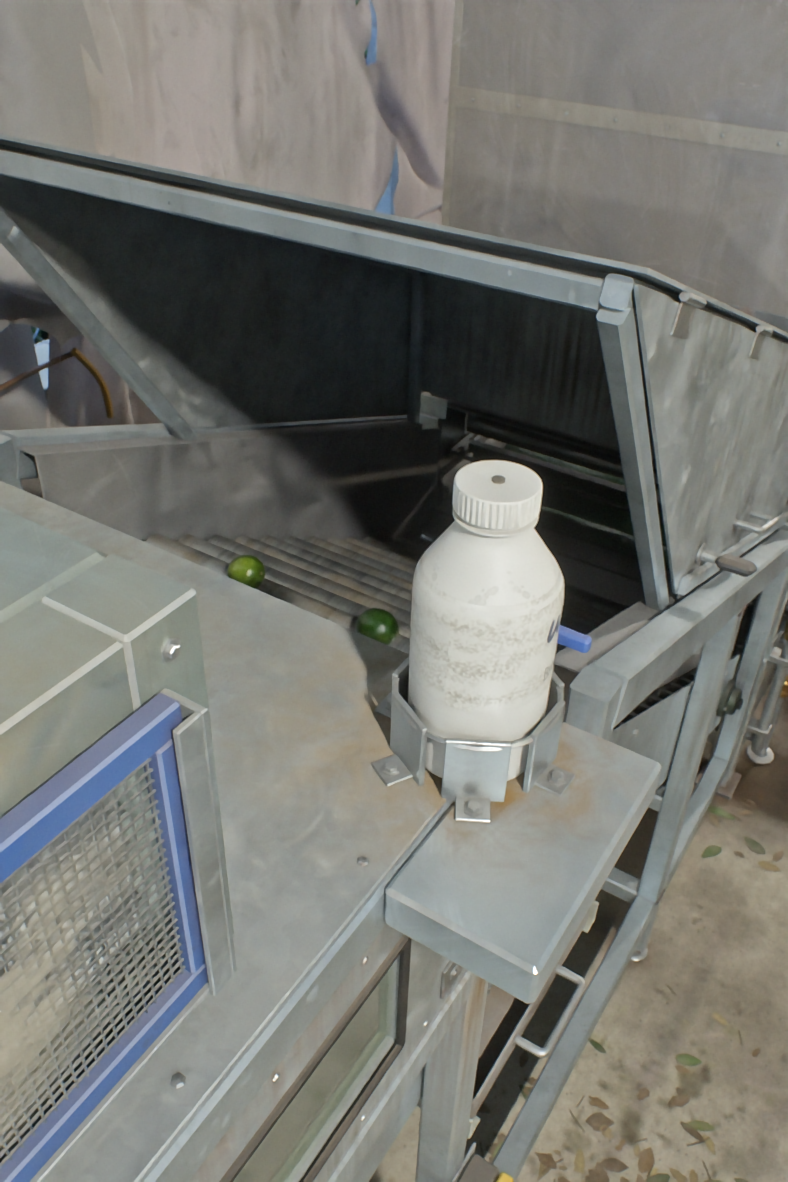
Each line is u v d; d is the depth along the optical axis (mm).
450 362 2120
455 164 2002
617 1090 1827
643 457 930
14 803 366
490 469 573
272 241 1636
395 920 592
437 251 813
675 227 1827
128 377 1436
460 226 2059
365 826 619
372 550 2065
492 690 594
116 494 1477
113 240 1355
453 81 1924
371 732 686
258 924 561
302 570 1622
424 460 2297
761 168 1704
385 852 603
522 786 649
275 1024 519
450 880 588
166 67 2138
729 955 2060
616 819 629
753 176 1717
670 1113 1795
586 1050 1887
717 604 1307
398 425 2148
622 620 1180
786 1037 1917
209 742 420
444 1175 1067
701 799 2149
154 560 847
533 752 623
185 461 1584
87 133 1991
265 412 1777
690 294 827
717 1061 1875
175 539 1629
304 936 555
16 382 2105
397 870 600
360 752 671
